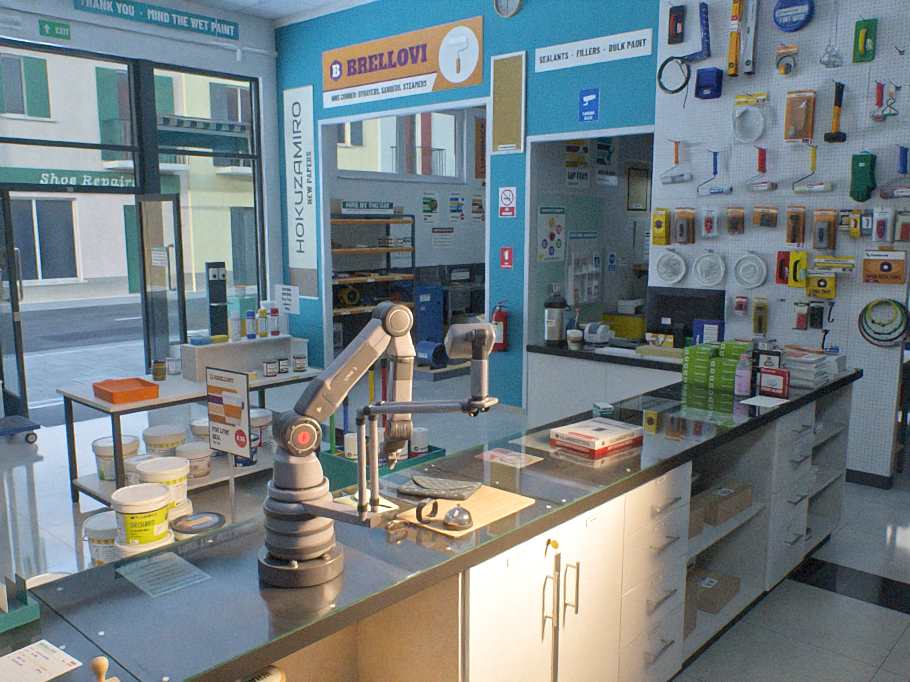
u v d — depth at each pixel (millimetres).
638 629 2836
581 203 7961
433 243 12027
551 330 5398
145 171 8606
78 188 8157
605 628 2654
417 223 11747
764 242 5909
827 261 5509
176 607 1746
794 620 3726
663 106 6324
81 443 6707
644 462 2798
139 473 3606
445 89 7848
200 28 8887
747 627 3662
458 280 12528
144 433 5503
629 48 6459
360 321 11128
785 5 5559
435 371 9337
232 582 1867
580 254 7944
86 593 1812
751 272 5954
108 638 1616
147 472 3578
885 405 5478
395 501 2408
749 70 5729
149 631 1644
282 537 1823
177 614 1715
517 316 7580
